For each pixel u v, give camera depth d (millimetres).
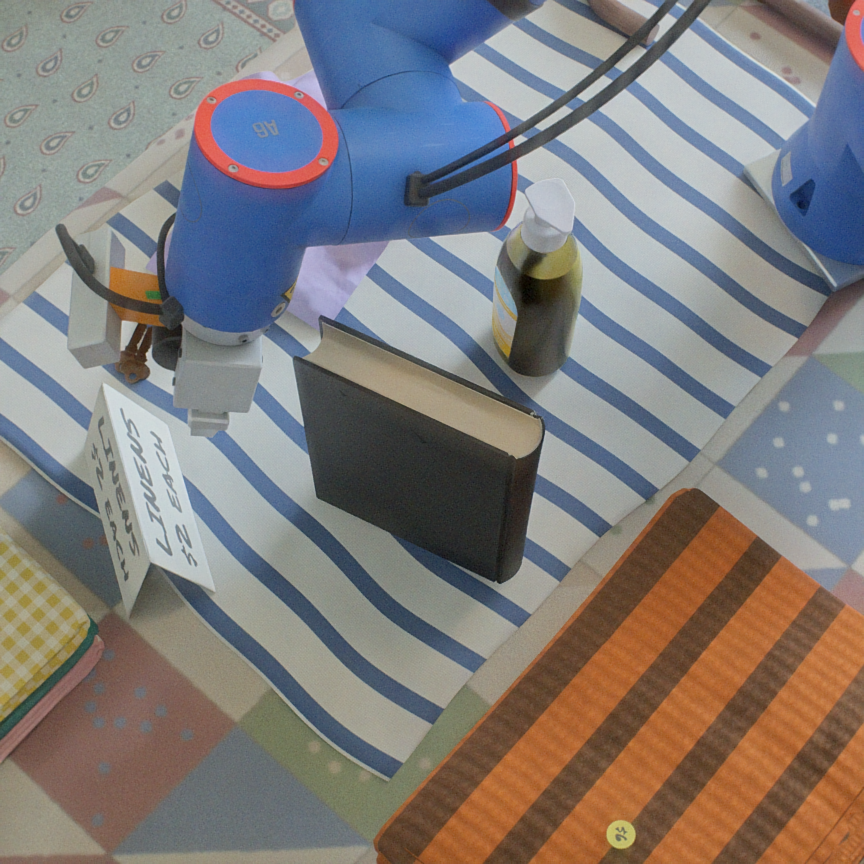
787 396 1227
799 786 1003
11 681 1074
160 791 1086
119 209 1303
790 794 998
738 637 1051
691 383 1229
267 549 1166
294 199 812
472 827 995
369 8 889
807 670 1039
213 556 1163
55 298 1261
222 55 2161
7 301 1264
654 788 1003
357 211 843
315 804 1083
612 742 1016
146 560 1062
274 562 1162
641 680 1033
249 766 1095
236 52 2163
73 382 1228
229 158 798
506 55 1374
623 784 1003
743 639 1051
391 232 867
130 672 1125
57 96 2130
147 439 1152
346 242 866
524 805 996
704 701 1028
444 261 1278
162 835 1072
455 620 1142
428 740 1104
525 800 998
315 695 1116
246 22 2188
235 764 1096
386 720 1109
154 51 2165
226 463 1197
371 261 1275
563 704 1030
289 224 831
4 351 1240
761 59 1377
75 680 1113
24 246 2021
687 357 1240
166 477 1156
